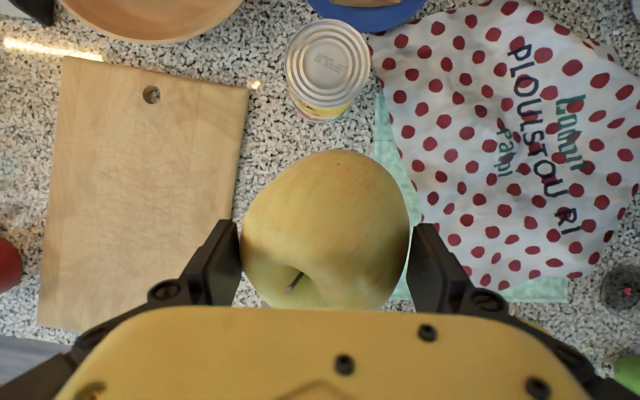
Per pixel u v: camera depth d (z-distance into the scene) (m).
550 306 0.410
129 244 0.379
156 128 0.367
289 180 0.128
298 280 0.131
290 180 0.127
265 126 0.384
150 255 0.381
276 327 0.068
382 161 0.385
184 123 0.367
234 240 0.137
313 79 0.283
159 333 0.067
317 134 0.385
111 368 0.060
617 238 0.402
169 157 0.370
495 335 0.066
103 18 0.325
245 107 0.369
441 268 0.107
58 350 1.362
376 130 0.382
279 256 0.118
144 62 0.375
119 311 0.387
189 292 0.107
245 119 0.374
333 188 0.120
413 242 0.135
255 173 0.389
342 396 0.055
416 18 0.374
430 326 0.065
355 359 0.060
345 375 0.057
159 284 0.103
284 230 0.115
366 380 0.056
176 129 0.367
